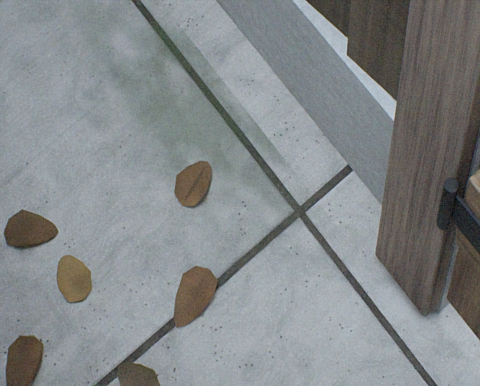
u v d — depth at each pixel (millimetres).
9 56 1575
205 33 1585
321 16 1408
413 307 1429
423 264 1333
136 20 1594
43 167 1509
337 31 1399
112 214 1482
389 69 1334
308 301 1434
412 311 1427
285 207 1483
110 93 1550
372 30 1316
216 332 1420
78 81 1558
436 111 1151
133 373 1396
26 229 1472
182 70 1563
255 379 1396
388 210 1342
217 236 1469
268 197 1489
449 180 1171
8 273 1452
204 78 1554
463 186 1215
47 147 1520
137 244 1466
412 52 1136
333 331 1419
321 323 1423
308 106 1522
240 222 1476
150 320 1426
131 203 1488
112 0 1607
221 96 1543
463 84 1087
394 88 1348
